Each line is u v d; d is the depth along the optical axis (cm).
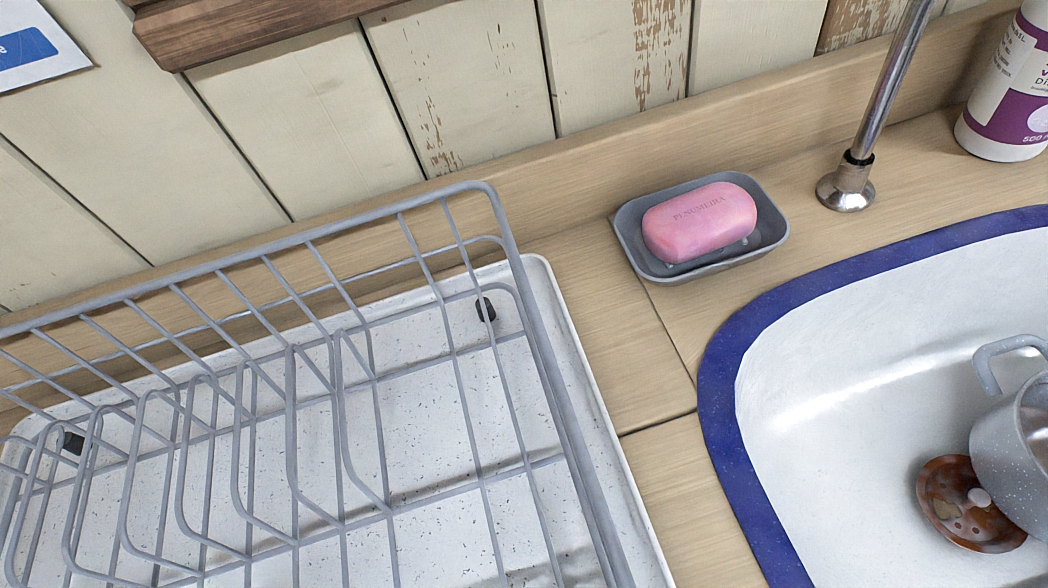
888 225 43.5
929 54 44.0
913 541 42.8
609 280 44.9
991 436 41.3
